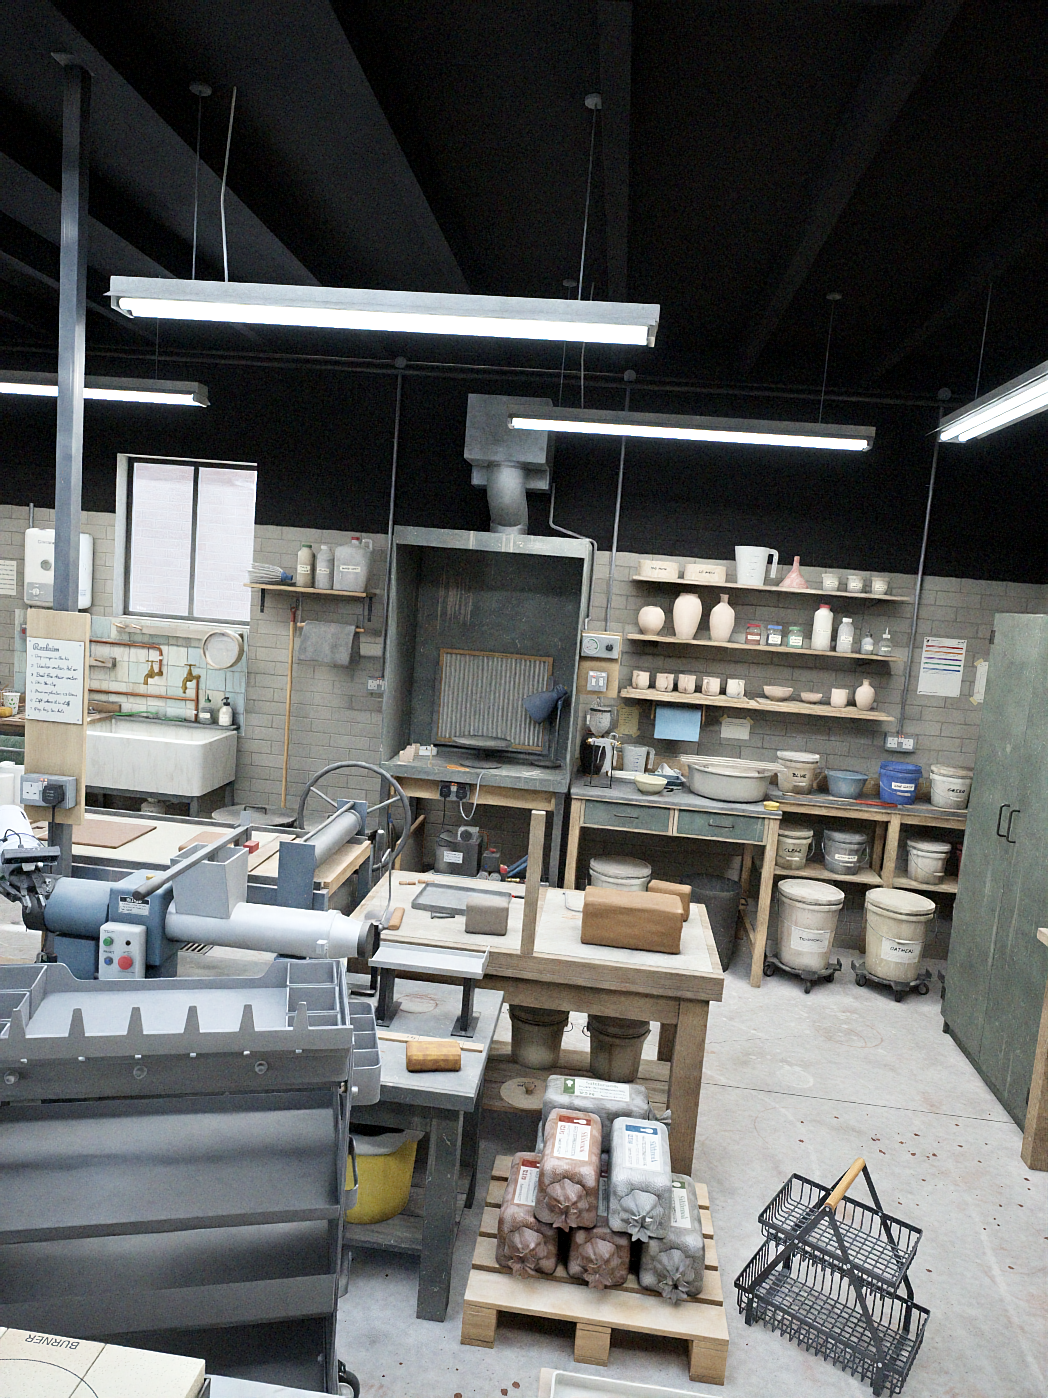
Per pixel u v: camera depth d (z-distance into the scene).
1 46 2.505
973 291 3.319
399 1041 2.405
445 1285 2.296
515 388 4.968
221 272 4.286
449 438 5.032
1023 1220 2.892
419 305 2.577
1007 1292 2.574
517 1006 3.167
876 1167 3.104
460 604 4.948
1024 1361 2.338
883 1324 2.421
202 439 5.173
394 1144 2.404
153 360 5.154
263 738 5.319
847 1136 3.274
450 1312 2.343
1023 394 2.899
